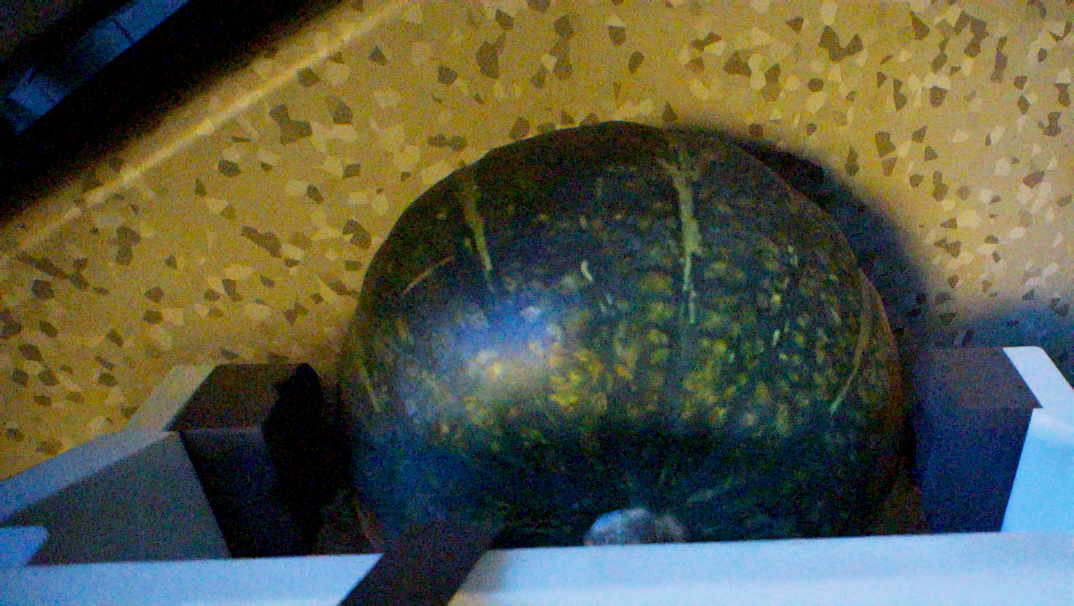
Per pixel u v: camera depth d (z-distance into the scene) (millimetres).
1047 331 154
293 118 107
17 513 76
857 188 129
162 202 110
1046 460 97
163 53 235
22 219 109
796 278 94
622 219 88
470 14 104
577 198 88
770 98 118
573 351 86
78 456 84
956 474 102
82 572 60
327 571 60
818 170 126
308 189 113
